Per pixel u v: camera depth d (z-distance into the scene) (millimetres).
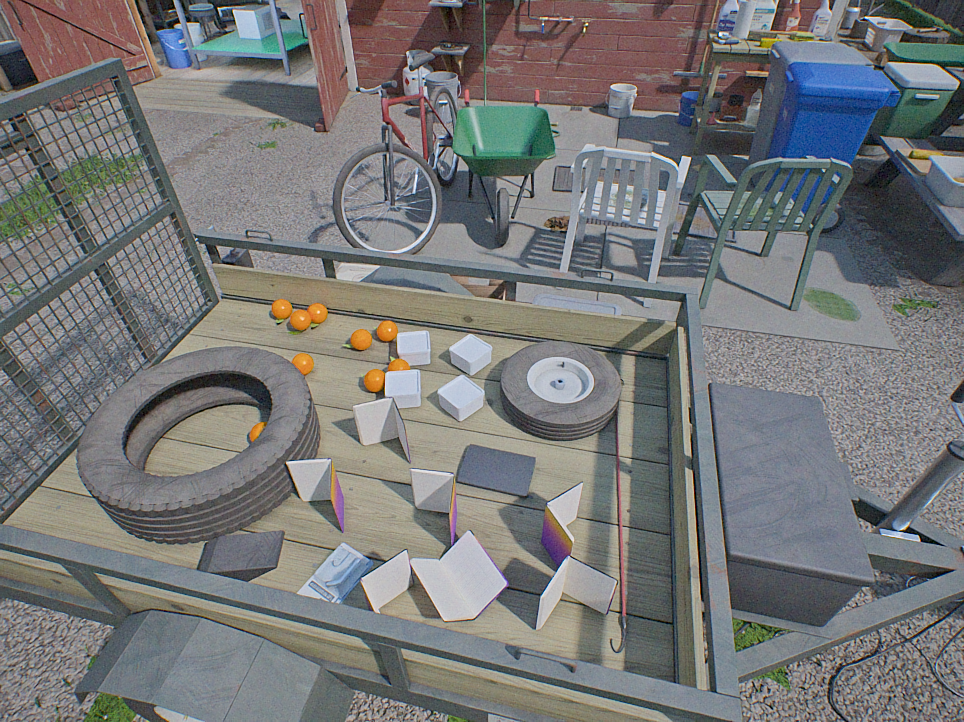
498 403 1873
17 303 1521
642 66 5126
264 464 1455
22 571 1332
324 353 2071
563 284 1911
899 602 1401
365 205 3935
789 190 2553
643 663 1263
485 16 5144
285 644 1245
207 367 1746
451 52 5109
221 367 1750
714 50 3983
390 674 1165
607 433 1771
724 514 1302
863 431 2346
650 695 947
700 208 3821
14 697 1620
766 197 2592
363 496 1602
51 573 1289
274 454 1478
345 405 1872
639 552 1465
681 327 1914
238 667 1148
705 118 4328
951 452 1346
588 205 2816
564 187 4078
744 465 1403
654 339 1984
